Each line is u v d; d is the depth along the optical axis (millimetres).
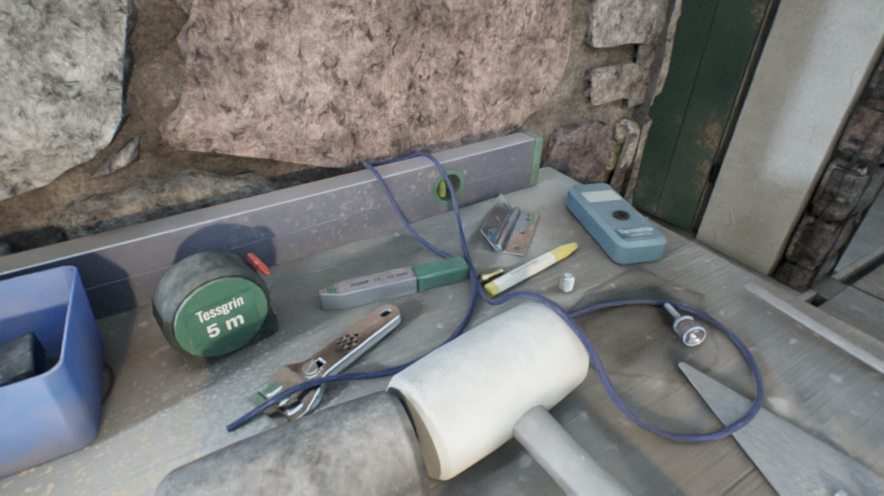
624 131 726
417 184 485
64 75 363
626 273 432
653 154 1945
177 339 311
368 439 222
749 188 1667
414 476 222
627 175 776
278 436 225
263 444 221
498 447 287
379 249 465
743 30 1542
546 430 254
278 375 325
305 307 394
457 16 500
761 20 1496
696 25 1655
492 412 250
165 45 398
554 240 478
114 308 384
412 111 523
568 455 243
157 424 301
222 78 415
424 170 481
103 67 373
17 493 265
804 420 303
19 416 252
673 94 1799
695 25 1658
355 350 340
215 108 423
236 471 209
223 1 390
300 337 365
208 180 451
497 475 273
